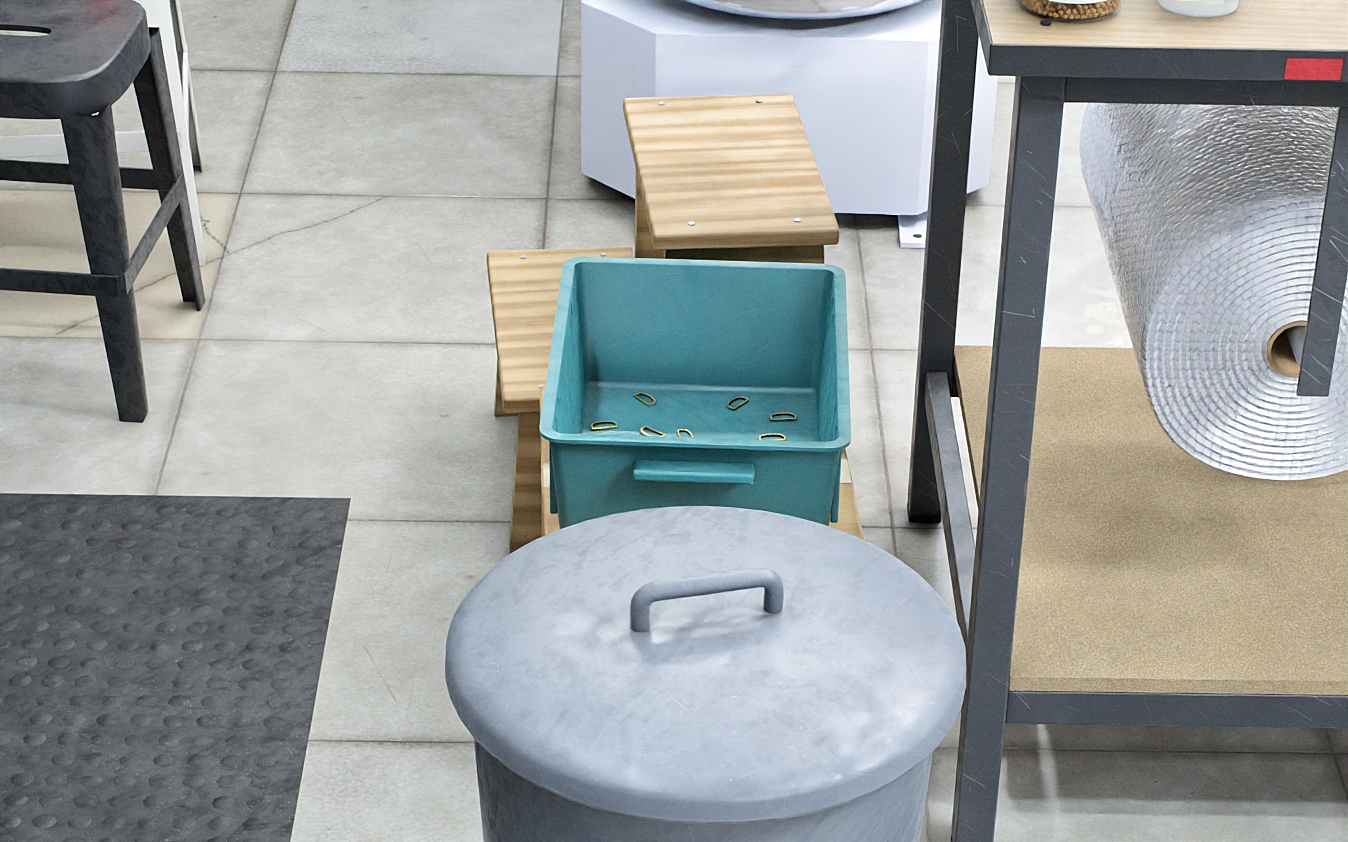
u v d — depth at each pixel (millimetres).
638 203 3604
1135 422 3304
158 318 3949
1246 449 2848
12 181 4298
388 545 3479
